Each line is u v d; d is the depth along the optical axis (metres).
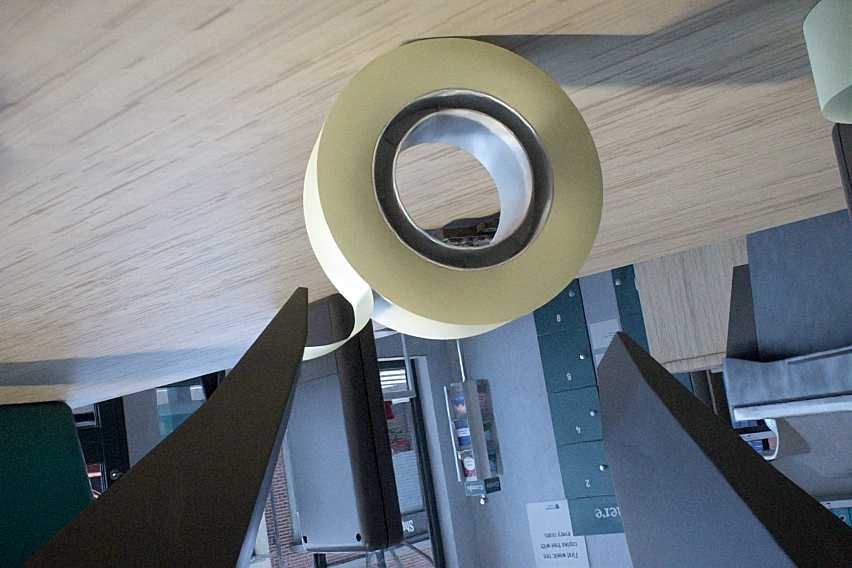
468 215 0.352
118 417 5.192
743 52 0.227
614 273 5.918
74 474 0.779
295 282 0.431
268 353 0.140
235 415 0.125
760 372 1.359
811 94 0.269
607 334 5.947
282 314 0.152
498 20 0.187
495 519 7.028
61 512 0.761
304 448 0.493
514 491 6.928
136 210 0.278
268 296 0.456
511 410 6.955
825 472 1.404
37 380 0.637
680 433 0.147
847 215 1.188
